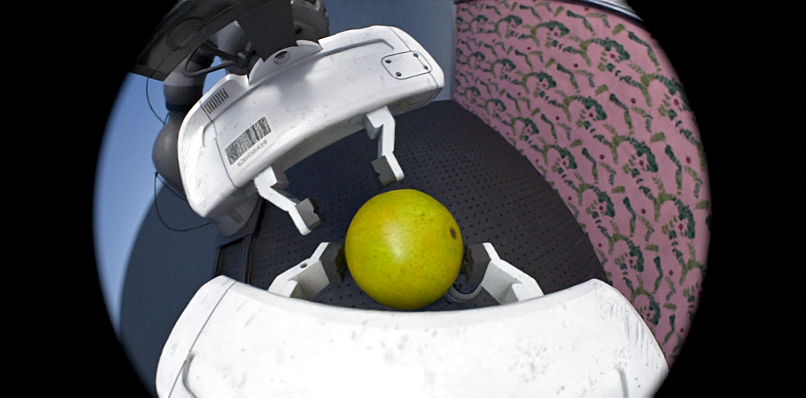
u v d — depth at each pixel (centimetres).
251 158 6.6
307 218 8.7
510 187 47.0
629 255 17.4
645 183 11.2
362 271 7.0
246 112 6.1
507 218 40.7
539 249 34.6
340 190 51.7
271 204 52.5
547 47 21.8
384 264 6.6
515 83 42.1
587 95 19.6
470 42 49.1
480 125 68.1
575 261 30.6
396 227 6.9
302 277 7.1
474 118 72.4
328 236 42.9
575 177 34.3
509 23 26.5
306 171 60.1
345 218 45.6
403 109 11.5
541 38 21.3
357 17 115.4
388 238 6.7
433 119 72.8
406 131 67.8
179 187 20.7
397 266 6.5
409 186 49.7
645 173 10.7
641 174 12.0
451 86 79.9
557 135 35.9
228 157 6.1
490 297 30.8
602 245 27.4
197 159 5.2
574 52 15.3
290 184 57.1
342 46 7.2
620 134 15.0
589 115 22.0
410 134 66.1
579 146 29.4
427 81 9.0
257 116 6.4
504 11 23.9
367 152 61.6
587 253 30.7
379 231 6.9
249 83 5.8
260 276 37.2
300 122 7.2
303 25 5.7
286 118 7.0
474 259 7.7
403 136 65.6
